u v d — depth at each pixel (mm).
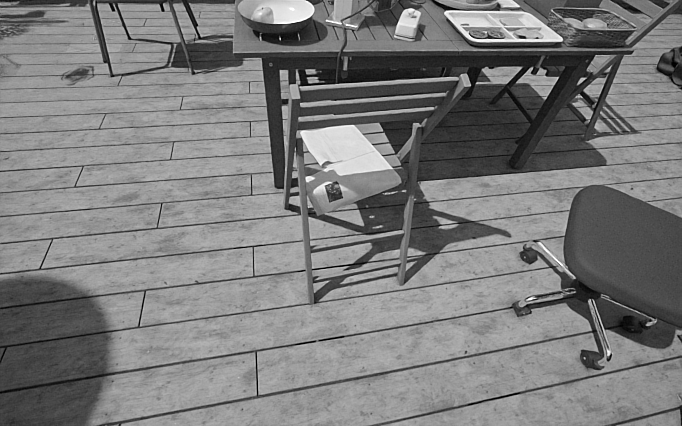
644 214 1146
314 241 1515
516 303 1330
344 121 939
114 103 2032
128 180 1652
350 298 1358
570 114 2377
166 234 1475
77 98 2035
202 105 2088
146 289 1310
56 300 1252
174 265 1382
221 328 1237
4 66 2187
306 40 1167
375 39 1219
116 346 1167
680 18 3947
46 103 1980
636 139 2245
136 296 1286
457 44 1245
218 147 1856
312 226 1568
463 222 1662
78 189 1592
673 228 1116
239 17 1241
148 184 1647
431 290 1406
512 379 1204
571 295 1443
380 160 1201
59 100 2009
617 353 1296
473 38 1225
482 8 1422
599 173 1985
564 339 1315
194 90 2185
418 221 1638
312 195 1092
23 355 1125
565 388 1198
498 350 1270
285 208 1604
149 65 2334
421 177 1836
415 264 1482
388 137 2032
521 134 2169
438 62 1326
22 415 1021
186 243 1454
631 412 1165
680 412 1177
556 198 1819
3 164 1653
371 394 1138
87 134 1840
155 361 1147
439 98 918
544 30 1361
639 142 2226
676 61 2844
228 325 1246
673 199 1891
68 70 2217
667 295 956
